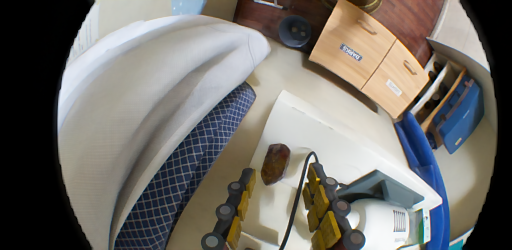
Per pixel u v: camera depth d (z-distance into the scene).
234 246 0.059
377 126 0.610
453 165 0.352
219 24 0.135
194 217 0.151
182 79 0.063
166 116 0.063
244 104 0.220
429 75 0.599
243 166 0.241
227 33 0.117
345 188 0.176
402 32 0.578
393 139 0.613
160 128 0.061
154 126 0.055
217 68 0.095
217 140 0.163
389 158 0.133
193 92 0.080
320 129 0.131
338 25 0.413
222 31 0.122
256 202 0.206
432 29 0.349
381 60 0.431
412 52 0.633
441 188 0.236
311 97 0.507
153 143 0.054
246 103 0.224
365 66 0.484
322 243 0.066
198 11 0.300
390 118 0.866
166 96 0.057
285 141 0.160
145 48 0.054
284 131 0.149
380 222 0.109
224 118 0.180
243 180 0.109
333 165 0.162
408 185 0.141
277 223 0.191
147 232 0.052
